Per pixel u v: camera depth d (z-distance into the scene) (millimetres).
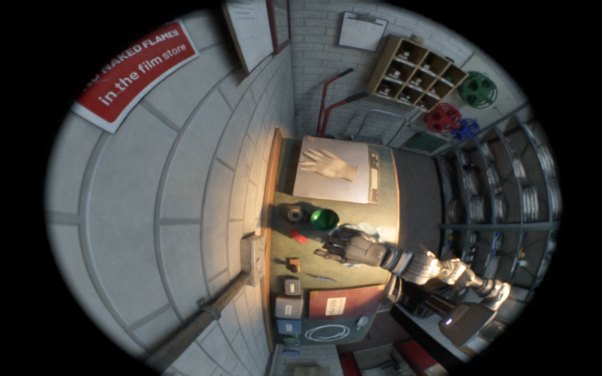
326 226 513
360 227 524
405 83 435
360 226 526
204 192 166
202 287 135
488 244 705
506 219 467
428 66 226
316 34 226
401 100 615
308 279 497
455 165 1374
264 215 457
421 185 1491
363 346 1054
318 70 563
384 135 1324
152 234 81
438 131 824
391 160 577
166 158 93
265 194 468
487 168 647
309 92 811
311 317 438
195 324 73
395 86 535
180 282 100
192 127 115
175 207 114
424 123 898
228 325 155
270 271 501
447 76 224
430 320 617
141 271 56
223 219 220
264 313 394
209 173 172
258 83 236
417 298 500
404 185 1487
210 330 102
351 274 500
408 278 198
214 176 186
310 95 847
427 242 1375
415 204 1452
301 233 527
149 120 56
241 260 281
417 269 195
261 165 412
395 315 1064
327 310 445
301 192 488
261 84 255
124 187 53
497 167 621
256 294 363
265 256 442
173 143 96
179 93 70
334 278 497
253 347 204
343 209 541
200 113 117
